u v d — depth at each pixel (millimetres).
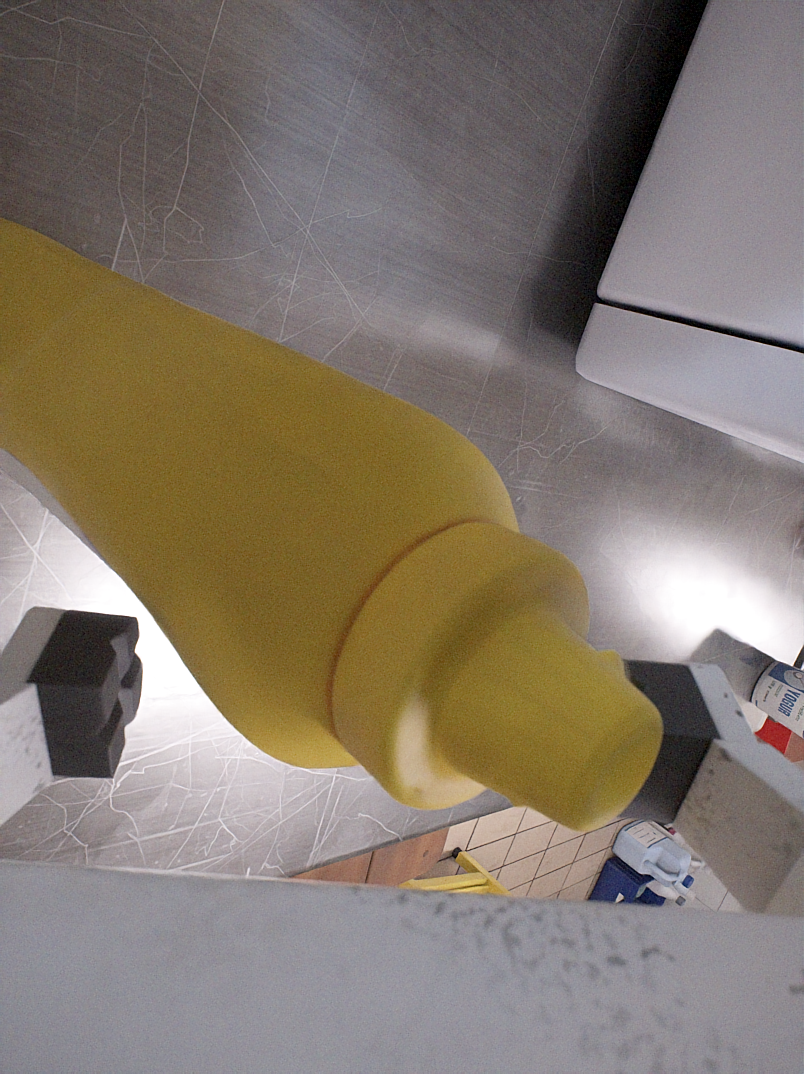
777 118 288
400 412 115
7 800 105
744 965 71
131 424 105
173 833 328
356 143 255
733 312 295
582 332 368
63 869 73
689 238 308
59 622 111
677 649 591
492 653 100
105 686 104
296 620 105
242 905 71
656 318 316
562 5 285
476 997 66
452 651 99
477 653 100
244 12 218
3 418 121
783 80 287
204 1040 61
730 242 297
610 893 3185
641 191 323
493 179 298
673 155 315
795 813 97
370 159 261
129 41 203
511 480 379
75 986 63
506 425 360
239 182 236
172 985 64
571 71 301
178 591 104
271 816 365
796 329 279
